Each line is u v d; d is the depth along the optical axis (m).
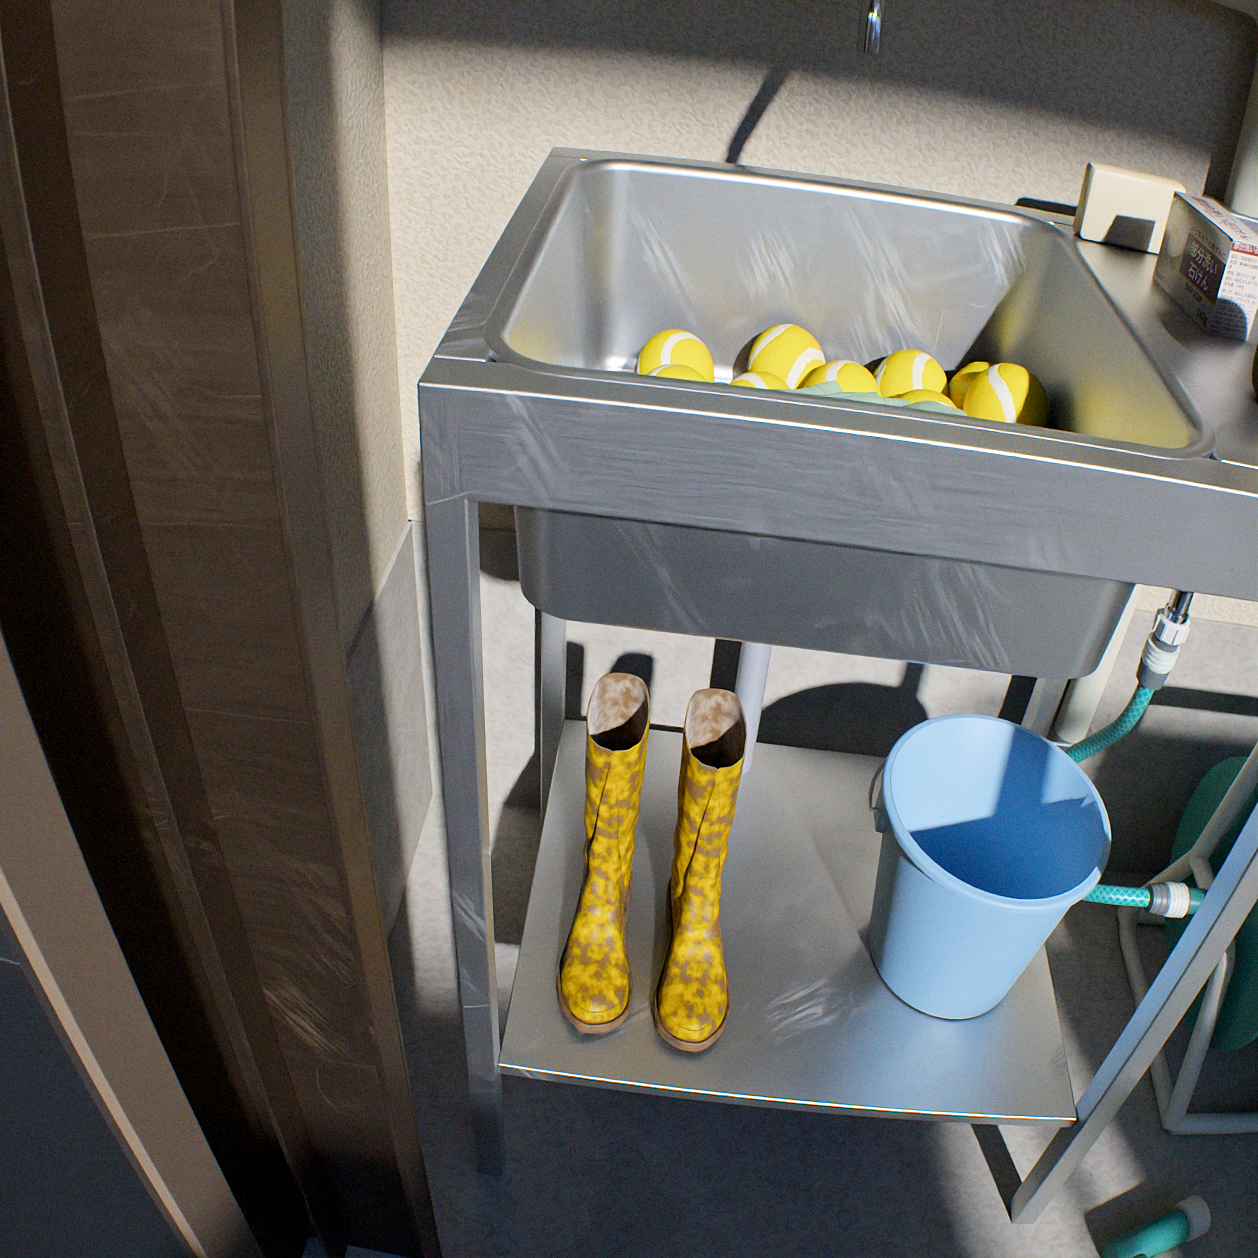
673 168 0.803
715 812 0.849
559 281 0.709
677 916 0.929
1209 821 1.015
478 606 0.591
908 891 0.845
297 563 0.410
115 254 0.374
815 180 0.800
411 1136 0.725
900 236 0.809
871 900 1.011
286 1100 0.711
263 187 0.333
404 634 1.113
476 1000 0.788
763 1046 0.886
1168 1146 0.998
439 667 0.598
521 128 0.860
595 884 0.910
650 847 1.048
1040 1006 0.922
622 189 0.814
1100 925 1.224
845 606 0.589
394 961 1.143
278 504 0.393
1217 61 0.744
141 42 0.326
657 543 0.577
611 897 0.911
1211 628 1.060
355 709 0.956
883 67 0.796
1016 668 0.603
